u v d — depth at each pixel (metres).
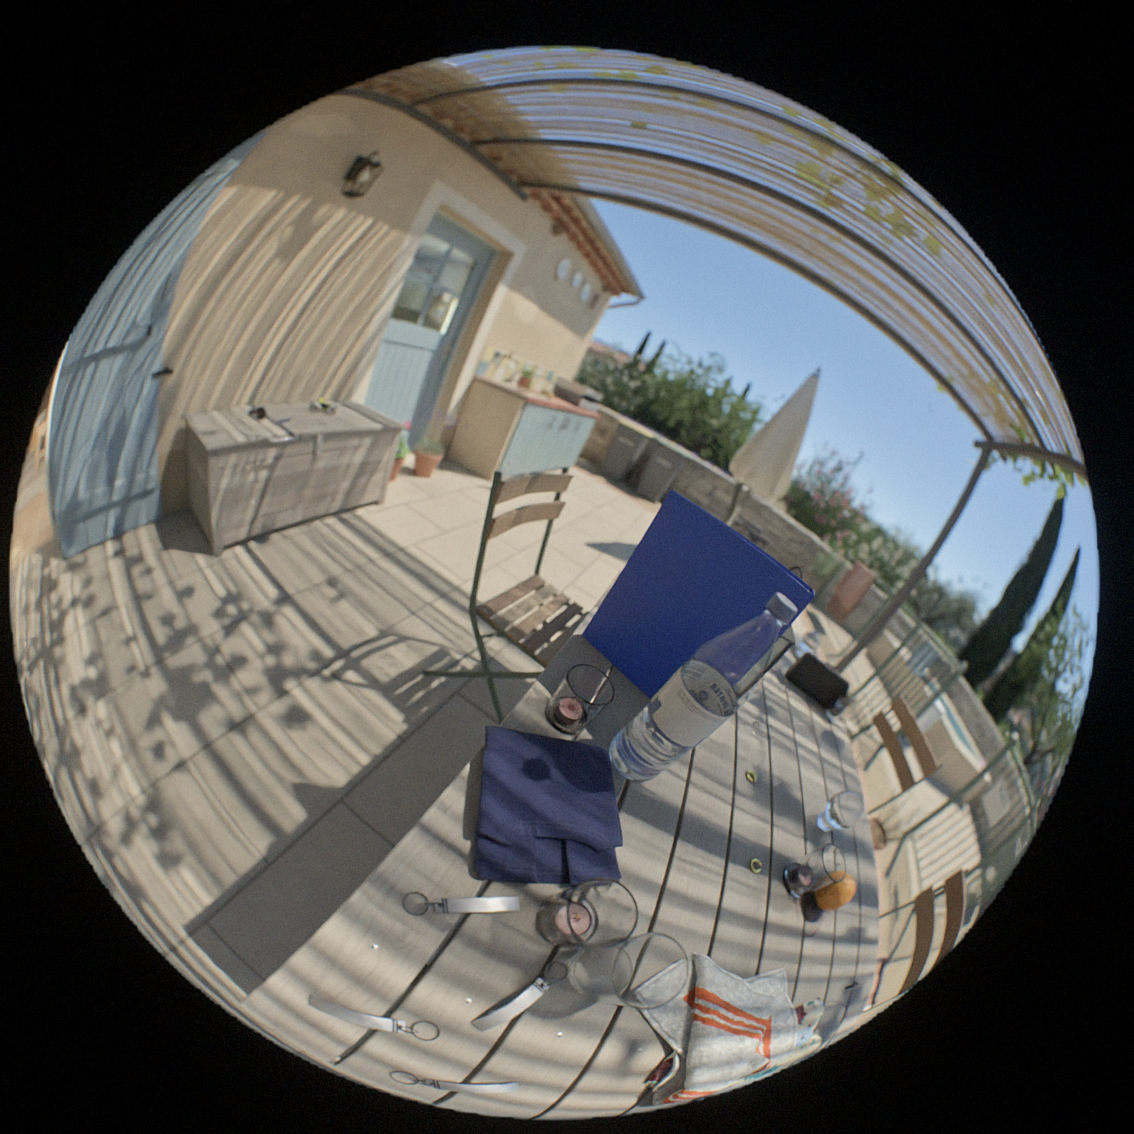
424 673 1.310
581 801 0.377
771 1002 0.156
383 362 2.209
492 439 3.094
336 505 1.799
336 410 1.603
